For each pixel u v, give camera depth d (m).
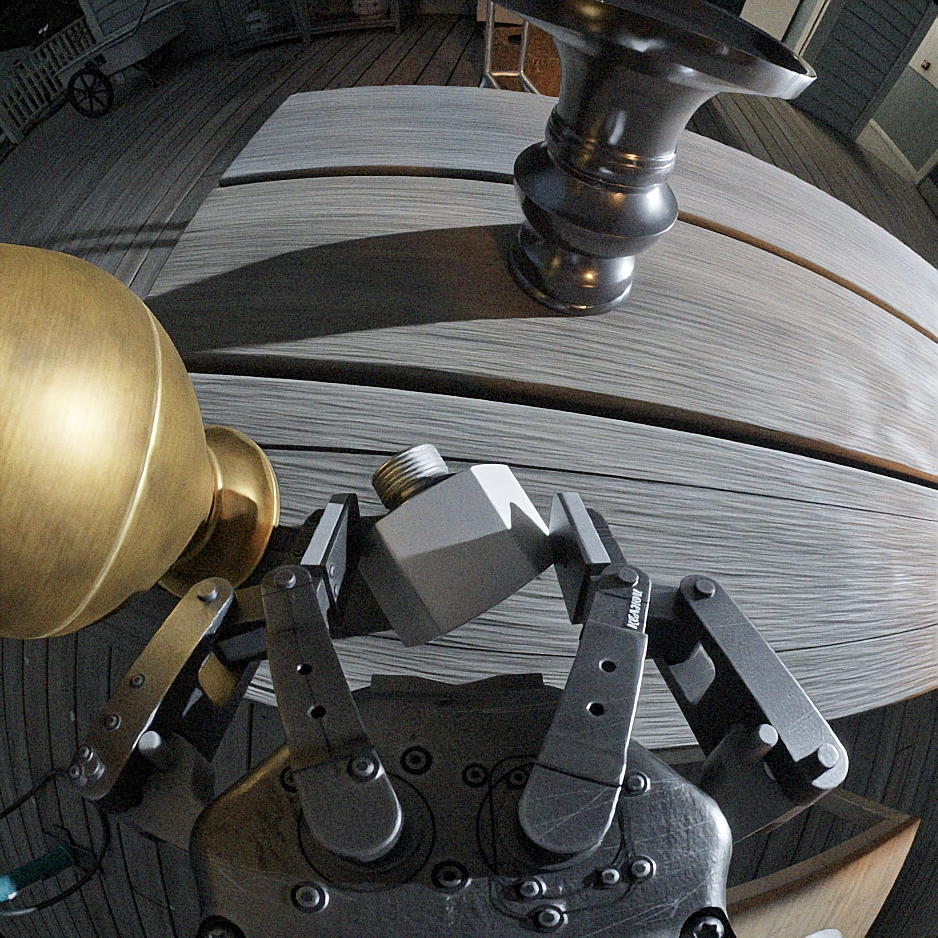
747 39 0.077
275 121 0.252
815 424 0.190
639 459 0.180
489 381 0.189
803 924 0.149
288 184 0.225
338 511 0.115
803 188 0.261
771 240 0.230
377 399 0.183
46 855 0.393
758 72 0.054
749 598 0.164
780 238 0.232
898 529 0.175
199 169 1.152
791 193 0.254
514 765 0.053
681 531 0.172
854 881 0.158
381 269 0.203
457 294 0.200
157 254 1.024
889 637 0.157
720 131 1.345
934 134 1.244
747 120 1.441
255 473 0.166
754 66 0.052
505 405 0.185
